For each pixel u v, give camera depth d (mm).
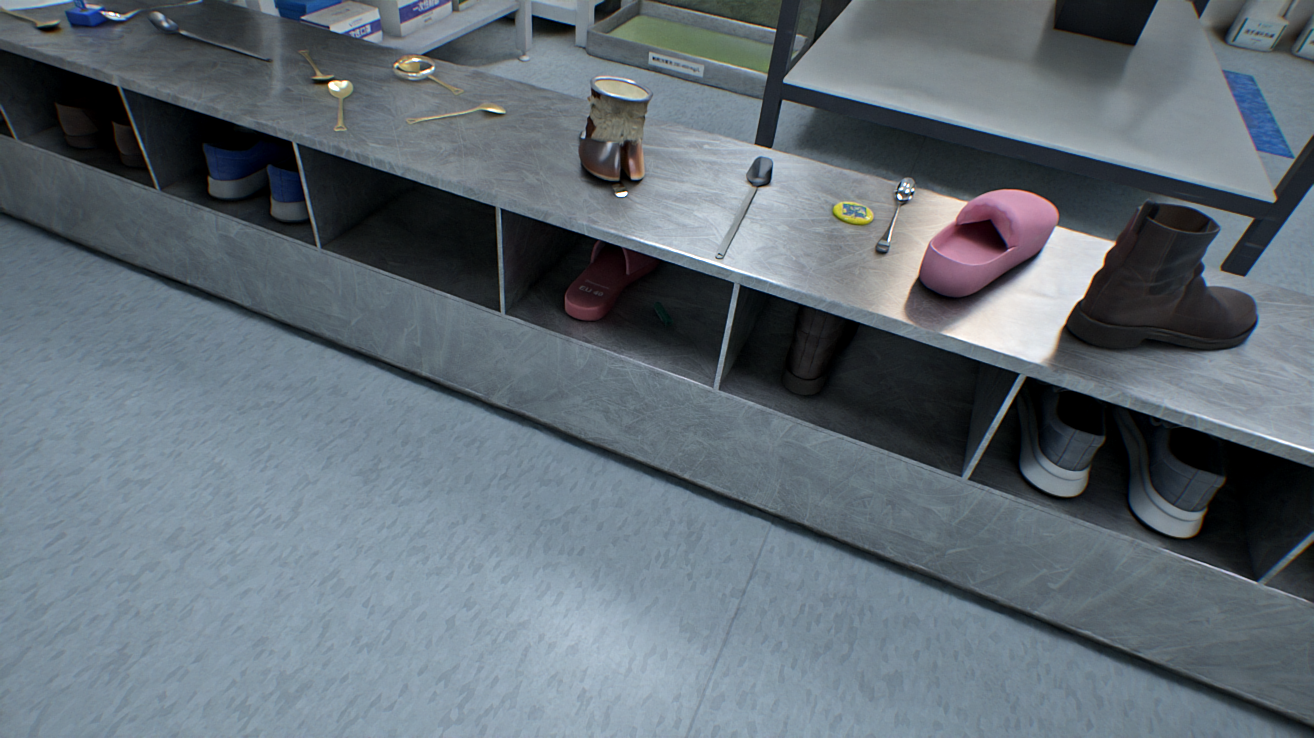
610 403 1192
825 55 2209
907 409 1088
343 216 1279
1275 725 1041
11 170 1499
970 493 1009
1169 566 949
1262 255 2035
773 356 1150
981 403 1049
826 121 2443
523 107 1247
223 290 1446
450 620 1050
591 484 1250
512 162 1103
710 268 960
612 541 1170
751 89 2520
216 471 1203
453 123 1180
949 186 2176
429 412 1338
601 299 1174
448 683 984
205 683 957
